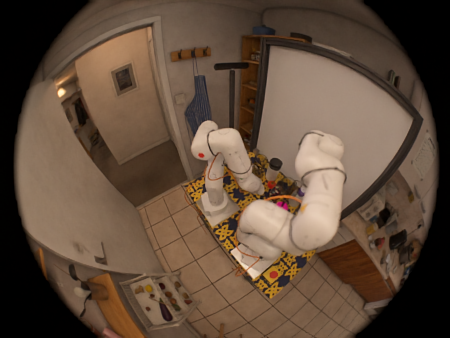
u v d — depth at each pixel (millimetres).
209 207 679
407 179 251
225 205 687
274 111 746
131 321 165
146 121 2146
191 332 540
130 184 1946
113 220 837
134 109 1850
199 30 738
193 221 1592
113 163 2293
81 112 2164
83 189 577
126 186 1914
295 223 192
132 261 721
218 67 463
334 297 668
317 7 308
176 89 1040
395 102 140
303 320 573
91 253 350
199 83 1032
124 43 975
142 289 542
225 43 952
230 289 1028
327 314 501
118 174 2088
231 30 862
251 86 1306
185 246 1367
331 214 145
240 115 1689
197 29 722
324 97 445
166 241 1389
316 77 423
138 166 2226
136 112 1909
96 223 569
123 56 1126
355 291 558
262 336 518
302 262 518
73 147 560
